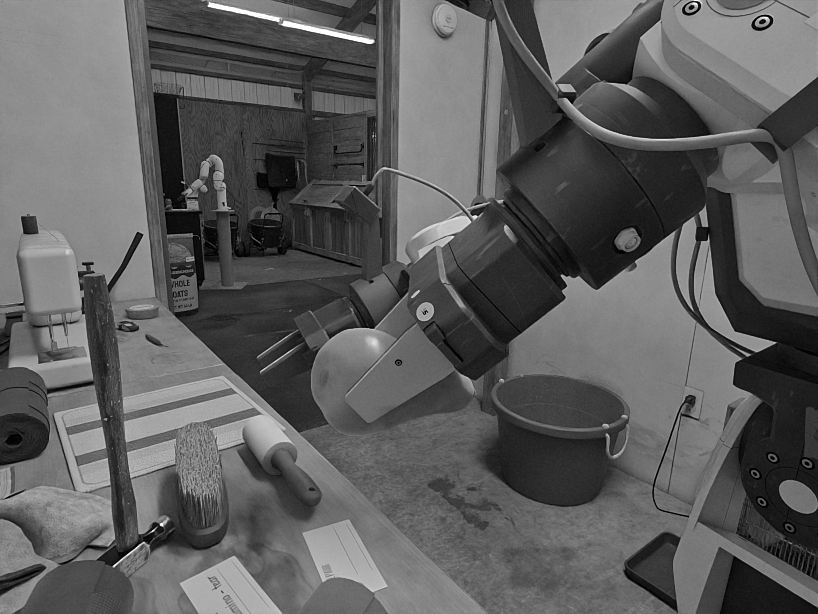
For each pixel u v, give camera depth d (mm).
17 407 744
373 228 586
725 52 204
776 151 193
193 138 8500
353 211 567
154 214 1771
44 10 1484
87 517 574
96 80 1593
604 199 233
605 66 273
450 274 251
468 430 2539
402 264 610
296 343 621
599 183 233
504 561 1660
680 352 1931
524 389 2297
